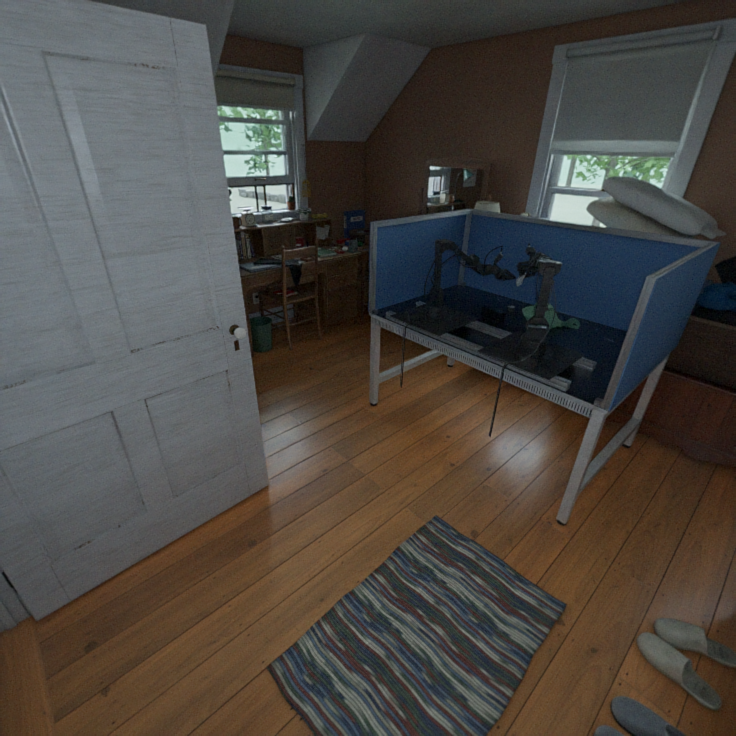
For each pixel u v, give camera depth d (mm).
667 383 2468
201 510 1967
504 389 3179
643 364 1790
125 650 1508
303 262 3559
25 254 1180
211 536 1952
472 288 3105
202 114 1371
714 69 2247
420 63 3544
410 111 3775
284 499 2161
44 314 1261
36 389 1313
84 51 1114
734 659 1496
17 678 1420
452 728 1316
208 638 1549
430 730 1311
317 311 3813
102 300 1356
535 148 3075
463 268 3123
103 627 1579
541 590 1728
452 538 1953
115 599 1676
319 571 1800
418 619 1618
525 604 1677
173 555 1859
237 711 1352
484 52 3129
